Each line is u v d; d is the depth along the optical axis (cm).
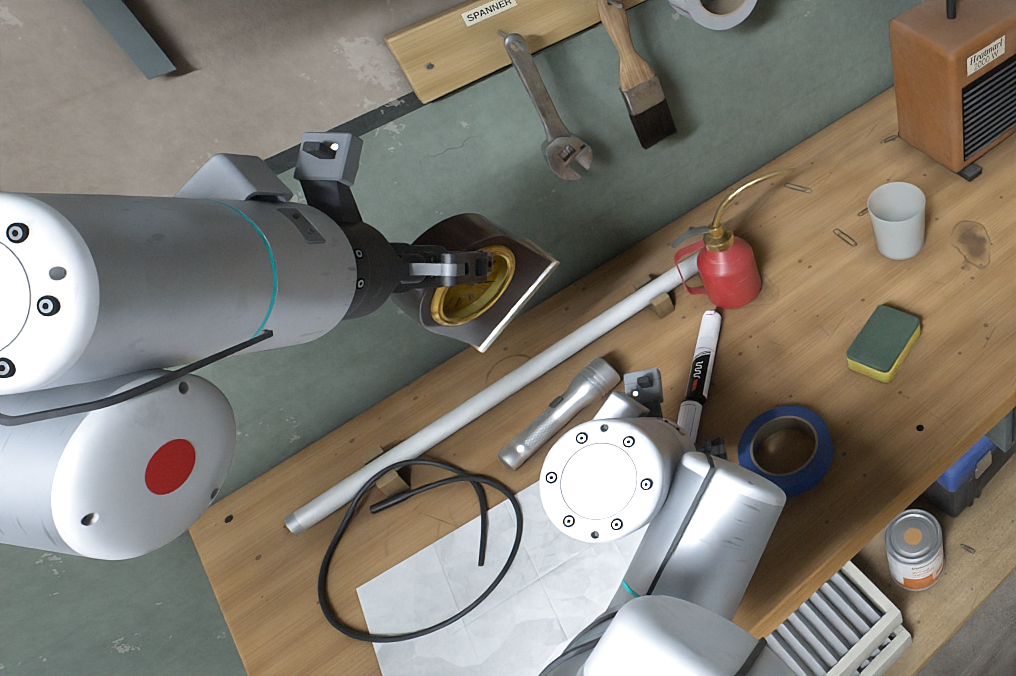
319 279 56.9
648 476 71.4
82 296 42.0
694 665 36.3
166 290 46.2
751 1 116.7
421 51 96.6
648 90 114.2
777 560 99.0
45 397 45.1
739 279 120.7
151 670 112.3
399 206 105.2
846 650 151.9
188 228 48.7
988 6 131.3
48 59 76.4
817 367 116.9
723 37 126.9
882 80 156.7
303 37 89.3
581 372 112.7
